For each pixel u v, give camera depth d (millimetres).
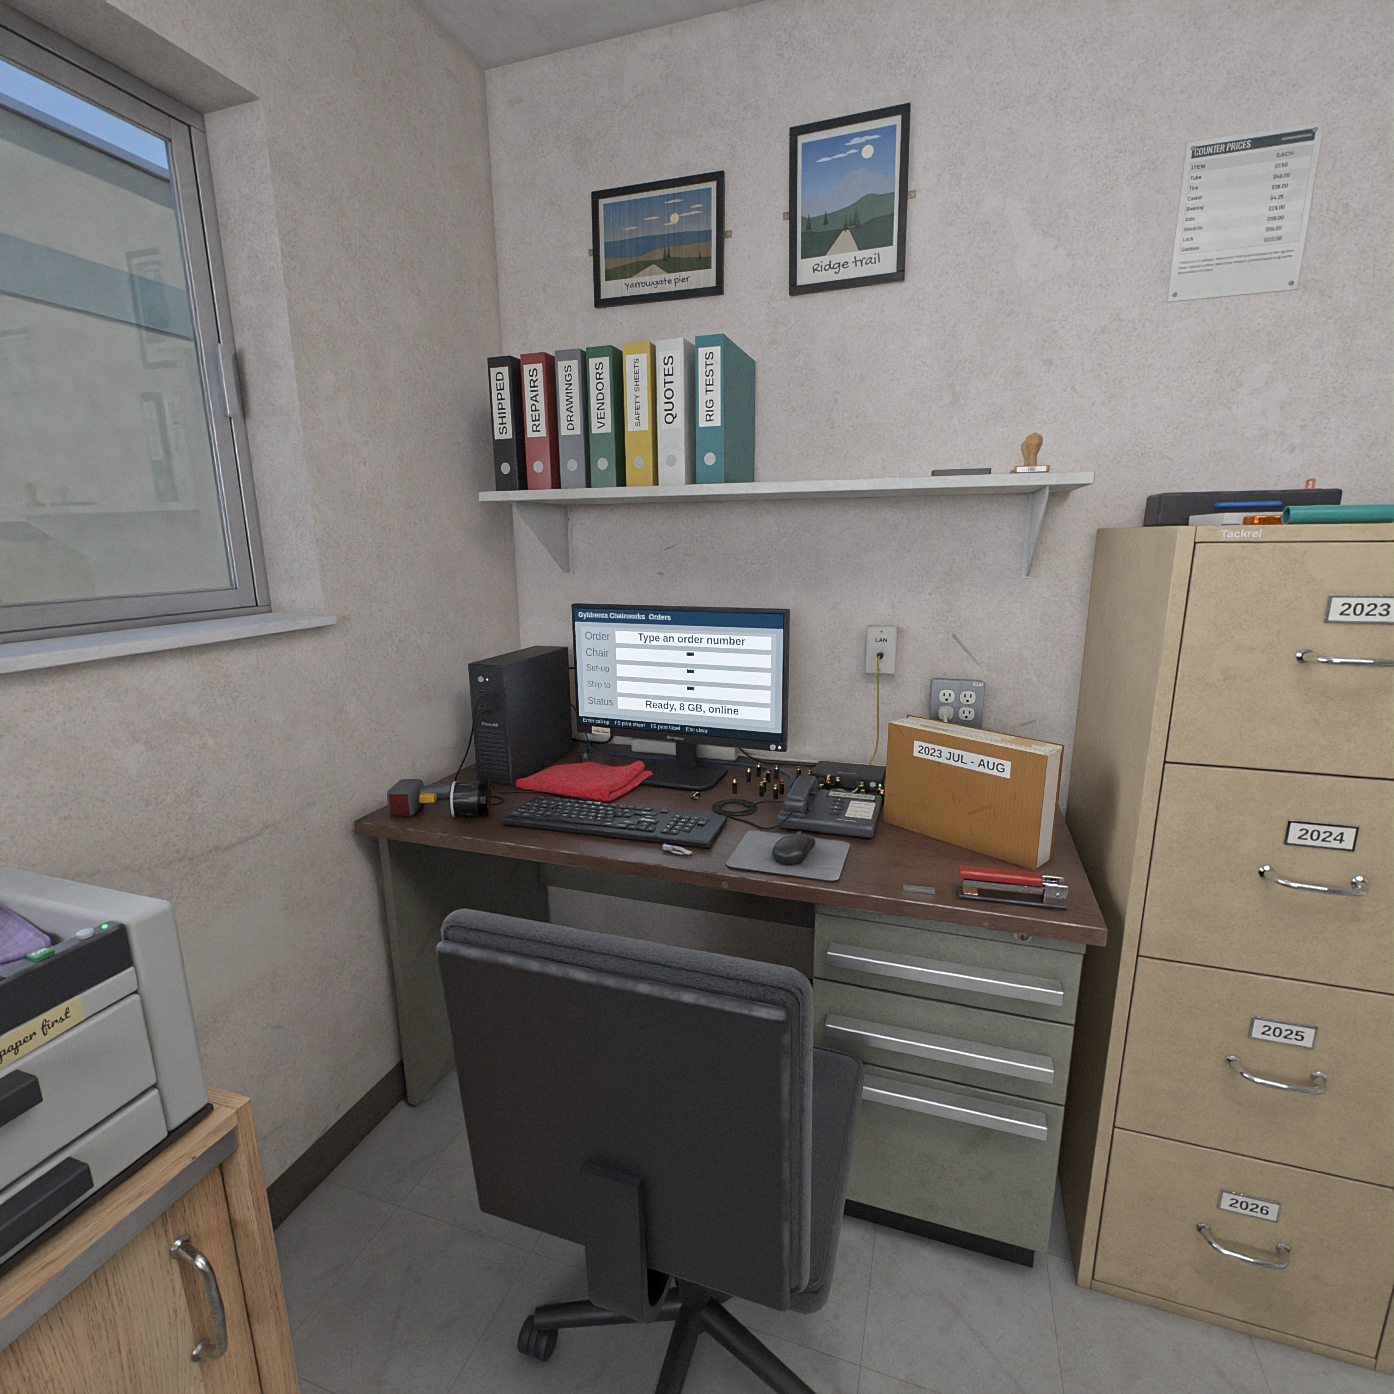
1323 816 1034
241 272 1346
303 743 1425
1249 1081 1142
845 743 1881
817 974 1291
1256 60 1352
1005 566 1671
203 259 1319
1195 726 1062
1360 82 1314
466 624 1886
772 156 1647
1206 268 1439
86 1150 656
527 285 1896
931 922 1203
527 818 1495
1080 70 1438
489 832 1467
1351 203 1352
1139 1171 1230
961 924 1157
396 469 1615
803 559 1816
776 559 1838
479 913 836
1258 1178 1169
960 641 1738
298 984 1451
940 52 1505
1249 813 1064
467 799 1512
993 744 1296
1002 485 1371
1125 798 1201
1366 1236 1135
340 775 1519
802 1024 716
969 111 1511
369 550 1555
